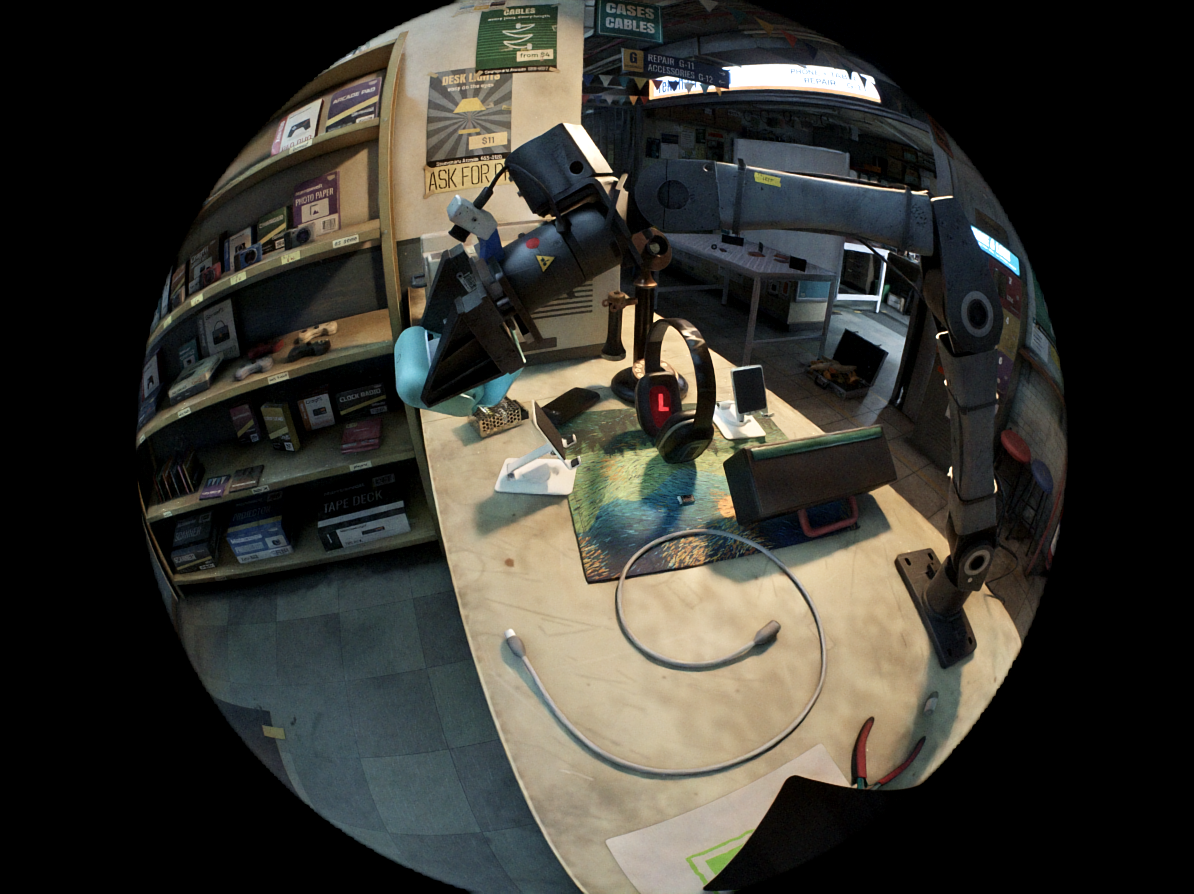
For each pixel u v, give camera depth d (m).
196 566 1.256
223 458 1.341
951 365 0.291
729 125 5.122
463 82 1.153
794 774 0.296
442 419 0.771
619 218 0.333
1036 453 1.598
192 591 1.288
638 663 0.414
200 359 1.175
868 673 0.377
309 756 0.896
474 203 0.319
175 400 0.973
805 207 0.273
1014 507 1.743
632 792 0.300
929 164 3.715
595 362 0.961
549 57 1.197
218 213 0.940
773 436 0.739
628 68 2.234
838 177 0.297
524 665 0.408
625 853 0.243
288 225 1.126
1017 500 1.717
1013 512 1.829
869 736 0.312
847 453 0.556
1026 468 1.706
